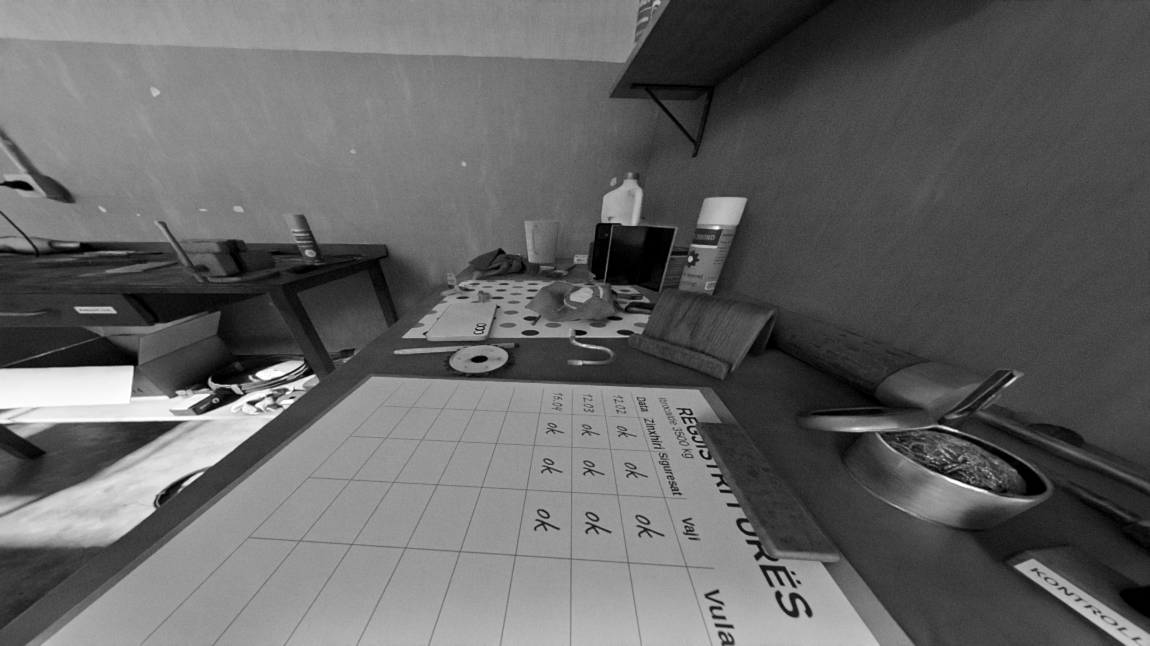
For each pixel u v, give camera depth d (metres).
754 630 0.115
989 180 0.272
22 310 0.774
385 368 0.310
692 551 0.141
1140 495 0.179
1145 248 0.203
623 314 0.485
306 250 0.955
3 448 1.070
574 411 0.240
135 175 1.058
